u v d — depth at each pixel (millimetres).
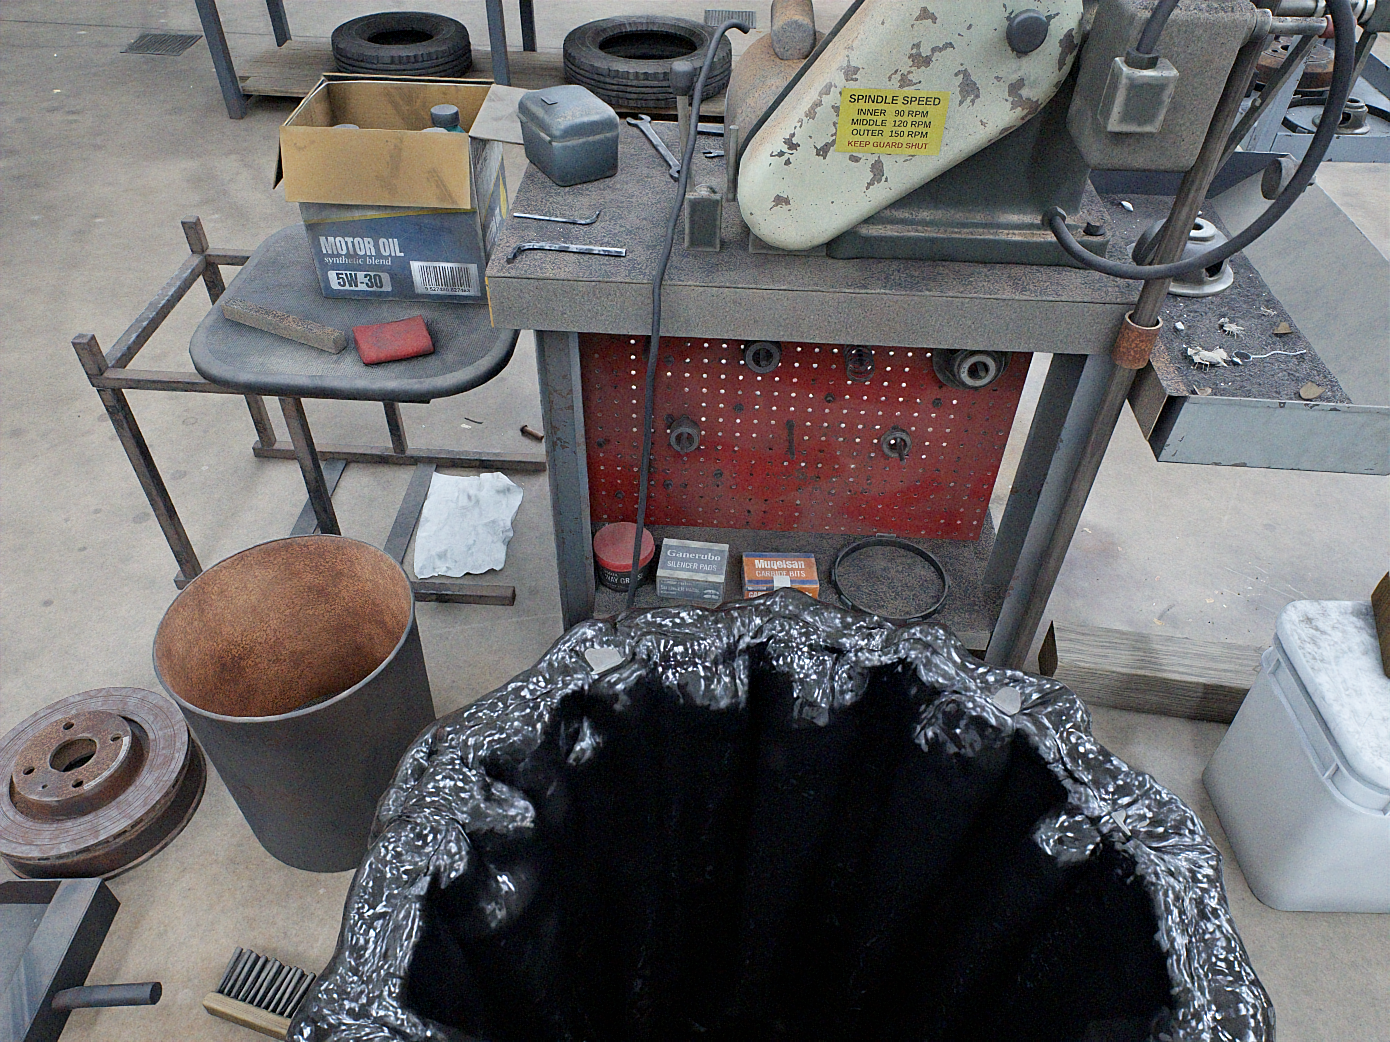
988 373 1318
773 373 1419
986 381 1324
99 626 1619
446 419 2032
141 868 1323
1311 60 2182
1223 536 1829
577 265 1123
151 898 1294
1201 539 1822
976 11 895
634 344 1398
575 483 1374
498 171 1520
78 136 2971
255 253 1598
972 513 1578
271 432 1905
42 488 1855
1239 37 829
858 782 891
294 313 1475
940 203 1122
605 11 3938
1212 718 1520
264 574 1292
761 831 881
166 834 1342
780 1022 1114
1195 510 1879
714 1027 1082
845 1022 1019
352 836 1273
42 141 2939
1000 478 1935
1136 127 845
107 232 2559
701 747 835
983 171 1097
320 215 1419
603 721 772
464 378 1368
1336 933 1295
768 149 994
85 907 1217
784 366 1410
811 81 965
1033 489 1417
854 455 1512
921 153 981
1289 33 848
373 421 2022
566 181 1258
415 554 1751
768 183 1009
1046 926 770
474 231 1427
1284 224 1472
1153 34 804
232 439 1971
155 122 3060
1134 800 701
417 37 3319
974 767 756
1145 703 1520
